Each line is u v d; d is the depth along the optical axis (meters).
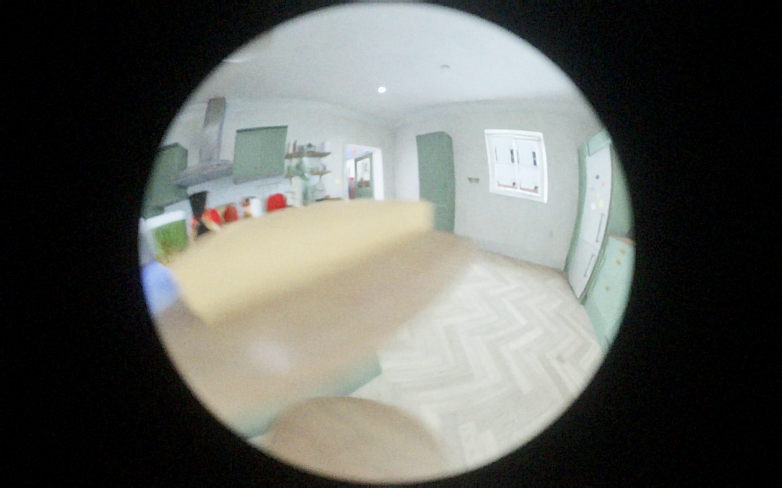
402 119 2.687
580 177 0.702
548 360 0.355
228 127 0.806
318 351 0.050
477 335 0.848
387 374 0.654
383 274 0.119
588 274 0.533
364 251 0.160
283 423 0.067
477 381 0.485
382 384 0.582
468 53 0.470
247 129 0.914
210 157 0.707
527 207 1.669
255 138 1.081
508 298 1.147
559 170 1.003
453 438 0.187
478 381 0.482
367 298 0.091
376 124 2.755
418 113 2.343
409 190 3.346
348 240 0.142
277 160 1.454
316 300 0.086
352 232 0.144
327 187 2.463
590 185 0.492
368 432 0.090
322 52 0.518
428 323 1.074
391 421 0.112
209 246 0.052
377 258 0.148
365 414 0.125
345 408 0.133
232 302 0.061
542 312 0.784
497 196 2.040
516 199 1.789
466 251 0.165
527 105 0.880
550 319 0.661
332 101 1.681
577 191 0.843
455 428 0.240
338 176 2.554
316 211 0.162
